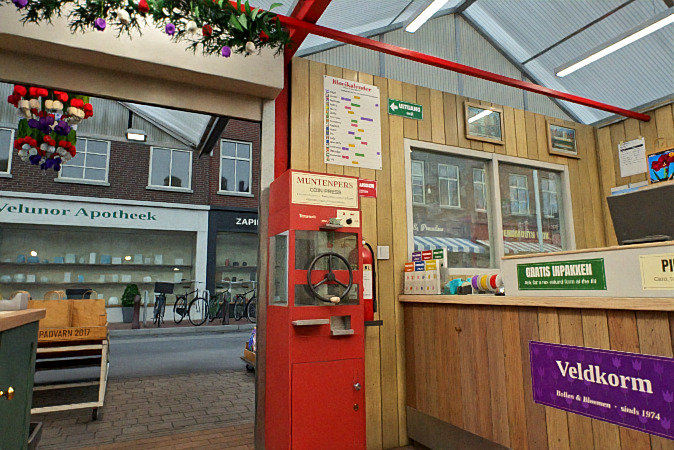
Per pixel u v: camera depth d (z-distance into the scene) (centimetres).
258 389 228.1
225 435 287.7
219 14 195.2
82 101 316.6
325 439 200.3
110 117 511.9
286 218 213.8
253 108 250.8
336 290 217.1
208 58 225.8
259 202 249.2
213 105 240.8
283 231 216.9
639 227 175.3
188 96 235.5
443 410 236.3
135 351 697.6
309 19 221.7
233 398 386.4
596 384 160.5
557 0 316.1
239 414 337.3
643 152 353.9
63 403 375.6
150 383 453.7
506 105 366.5
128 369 536.3
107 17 191.8
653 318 144.6
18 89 293.6
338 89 280.9
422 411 252.7
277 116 263.4
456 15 354.2
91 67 216.5
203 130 495.6
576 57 316.7
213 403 370.6
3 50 201.3
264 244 240.9
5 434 123.1
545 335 181.4
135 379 474.9
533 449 183.6
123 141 512.7
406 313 272.8
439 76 338.0
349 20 273.6
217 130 470.9
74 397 396.5
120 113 517.4
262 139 249.4
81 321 337.9
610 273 155.5
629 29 283.3
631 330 150.7
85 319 339.2
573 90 377.8
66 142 407.3
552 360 177.5
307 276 204.7
